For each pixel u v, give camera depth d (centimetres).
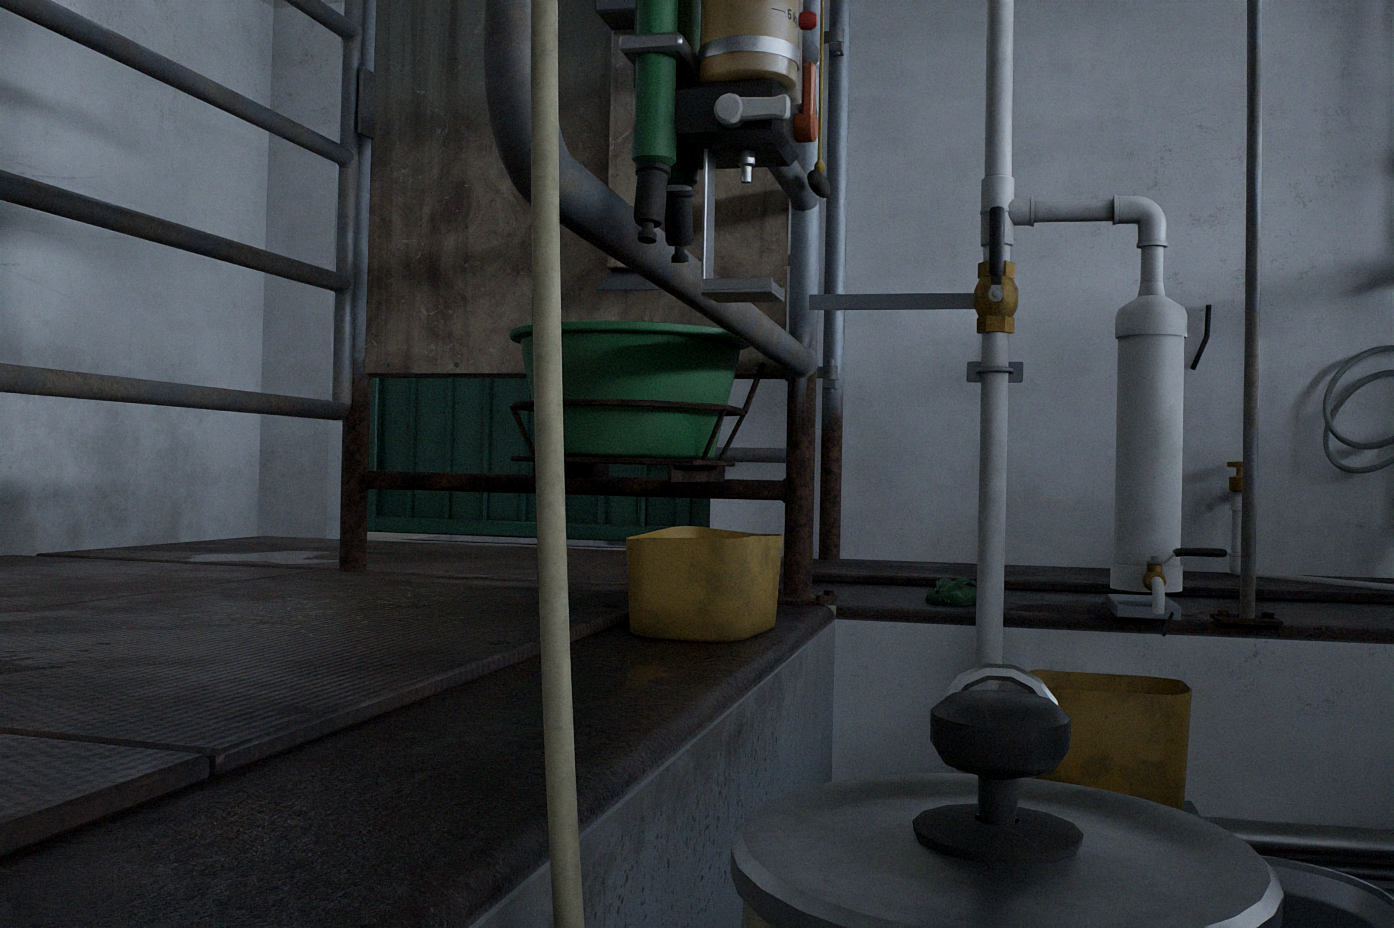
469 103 214.7
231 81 300.4
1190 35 264.1
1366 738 177.1
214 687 102.6
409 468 319.5
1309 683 179.1
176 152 280.9
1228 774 181.5
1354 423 255.6
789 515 200.6
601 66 209.1
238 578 198.2
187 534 288.2
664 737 99.4
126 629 135.7
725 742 118.4
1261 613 184.1
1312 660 179.0
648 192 93.8
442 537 359.0
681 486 205.2
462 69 215.1
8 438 234.3
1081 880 25.2
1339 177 256.7
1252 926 23.2
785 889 24.6
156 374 276.3
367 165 219.6
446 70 215.8
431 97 216.5
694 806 106.7
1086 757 169.6
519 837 70.3
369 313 218.7
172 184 279.9
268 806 73.9
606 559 259.6
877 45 280.0
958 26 275.8
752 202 202.7
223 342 300.3
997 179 183.3
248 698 98.2
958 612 192.2
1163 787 167.7
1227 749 181.6
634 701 110.9
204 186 291.4
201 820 70.5
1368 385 255.0
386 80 218.6
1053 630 187.8
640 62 94.6
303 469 313.0
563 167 86.0
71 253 249.5
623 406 171.3
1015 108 272.7
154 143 273.4
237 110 182.7
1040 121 271.4
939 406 275.9
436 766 85.1
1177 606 175.3
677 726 103.5
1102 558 267.3
